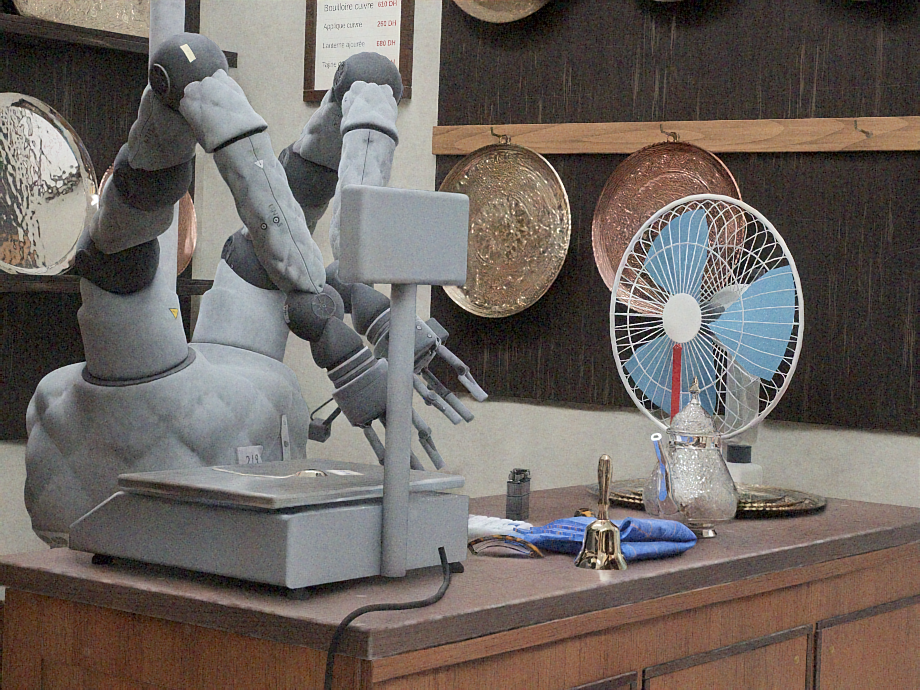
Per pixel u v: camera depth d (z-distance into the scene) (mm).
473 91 3968
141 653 1962
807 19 3504
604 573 2151
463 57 3983
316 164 2881
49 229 4019
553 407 3868
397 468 1989
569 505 2771
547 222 3825
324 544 1935
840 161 3466
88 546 2072
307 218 2940
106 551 2055
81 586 2006
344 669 1795
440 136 4002
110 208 2586
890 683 2702
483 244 3919
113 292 2685
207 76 2392
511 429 3932
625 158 3744
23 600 2072
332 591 1962
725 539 2474
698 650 2267
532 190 3851
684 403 3338
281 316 2970
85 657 2013
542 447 3885
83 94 4141
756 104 3568
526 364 3893
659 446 2382
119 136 4231
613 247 3727
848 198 3457
